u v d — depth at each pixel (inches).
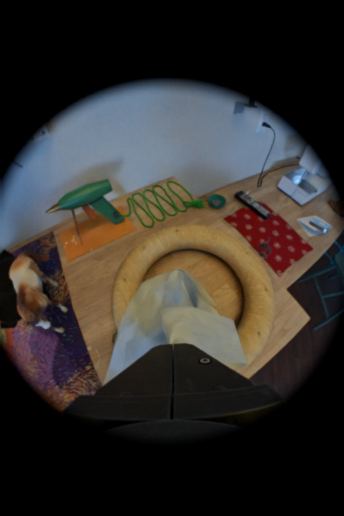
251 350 10.33
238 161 28.33
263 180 33.20
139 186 22.05
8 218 15.29
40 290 11.27
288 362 40.43
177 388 2.54
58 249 17.49
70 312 14.05
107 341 12.93
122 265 13.89
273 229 26.37
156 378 2.91
